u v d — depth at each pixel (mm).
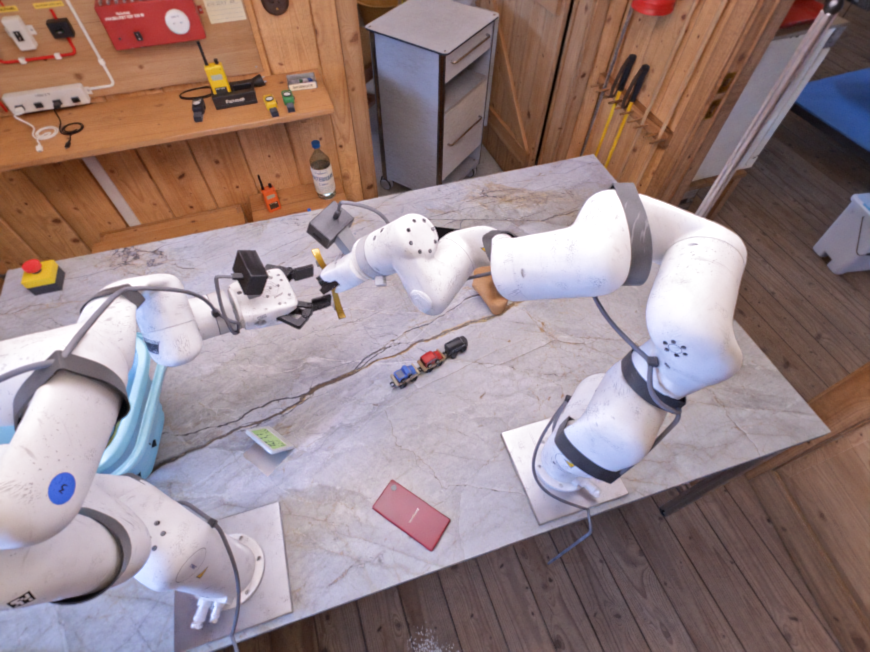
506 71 2430
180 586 657
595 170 1591
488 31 2155
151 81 1491
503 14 2338
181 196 1845
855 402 1326
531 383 1118
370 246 720
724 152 2140
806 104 2876
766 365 1151
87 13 1314
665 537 1669
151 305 680
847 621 1446
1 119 1437
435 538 910
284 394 1099
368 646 1480
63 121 1434
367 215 1457
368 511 948
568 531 1678
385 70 2164
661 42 1734
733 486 1774
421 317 1230
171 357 695
